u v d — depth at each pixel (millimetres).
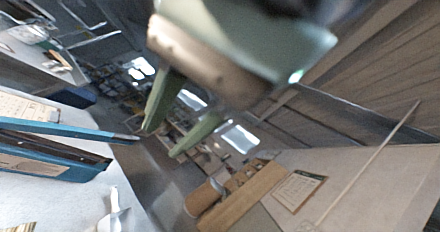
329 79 1779
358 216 743
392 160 918
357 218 737
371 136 2013
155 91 87
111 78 3570
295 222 981
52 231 212
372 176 908
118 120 2554
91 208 282
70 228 230
